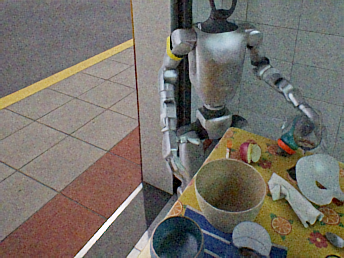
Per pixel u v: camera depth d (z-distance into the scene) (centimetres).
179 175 110.0
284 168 101.8
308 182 92.9
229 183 89.0
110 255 152.9
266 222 83.7
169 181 183.2
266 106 203.8
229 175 89.0
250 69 200.2
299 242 78.9
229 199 88.3
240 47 113.6
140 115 176.2
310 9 170.3
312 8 169.7
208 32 109.9
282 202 89.6
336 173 96.0
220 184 88.9
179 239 76.6
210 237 79.4
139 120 178.0
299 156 107.1
